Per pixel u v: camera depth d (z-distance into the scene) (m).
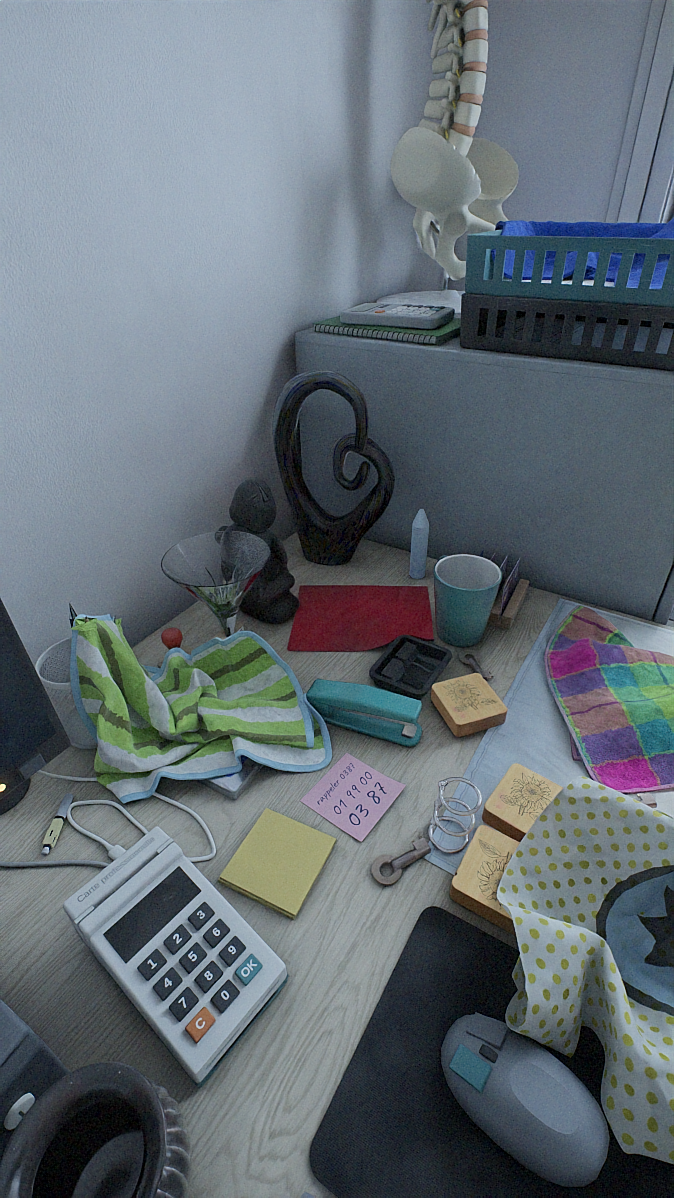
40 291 0.562
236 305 0.785
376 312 0.842
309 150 0.815
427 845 0.517
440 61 0.860
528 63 1.039
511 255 0.808
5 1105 0.320
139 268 0.645
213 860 0.520
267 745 0.605
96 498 0.687
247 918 0.477
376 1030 0.410
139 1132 0.364
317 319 0.946
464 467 0.841
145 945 0.416
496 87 1.080
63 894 0.496
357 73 0.852
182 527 0.824
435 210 0.875
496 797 0.538
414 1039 0.405
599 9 0.958
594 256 0.785
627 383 0.676
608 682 0.661
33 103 0.509
